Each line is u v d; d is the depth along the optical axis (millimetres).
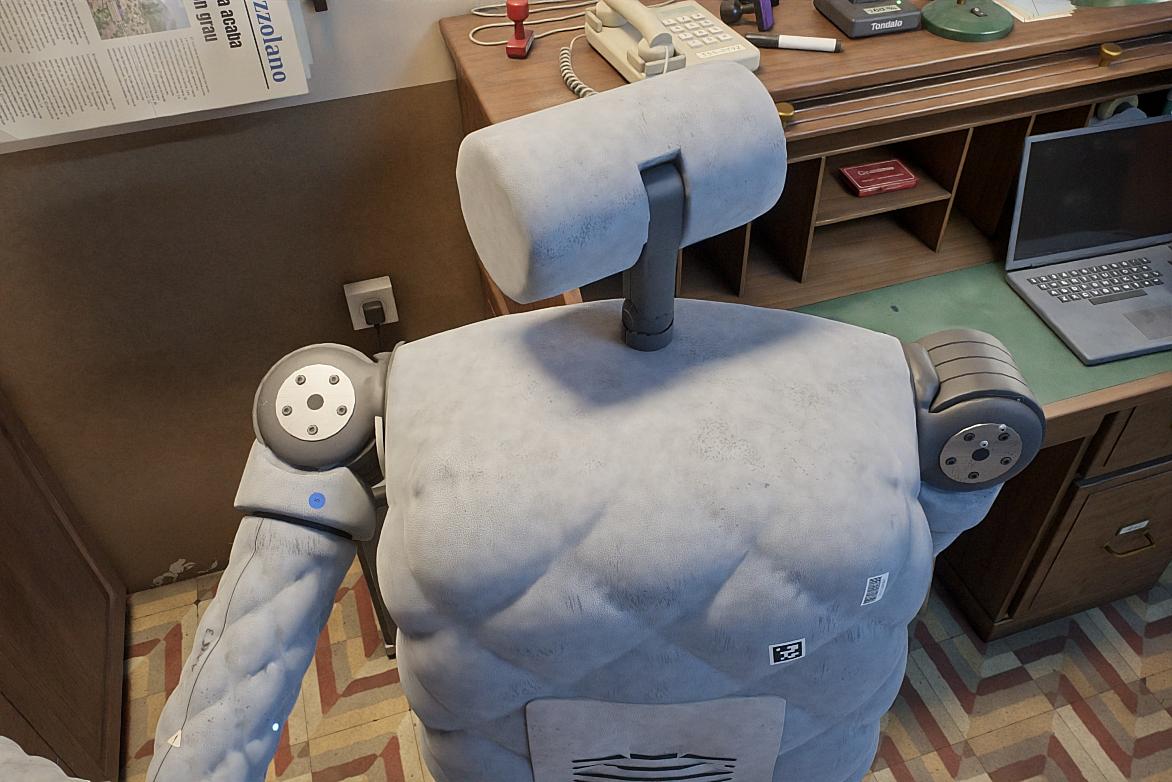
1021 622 1931
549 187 560
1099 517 1691
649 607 609
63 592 1669
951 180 1568
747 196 630
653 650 633
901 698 1868
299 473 710
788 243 1616
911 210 1698
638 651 635
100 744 1689
